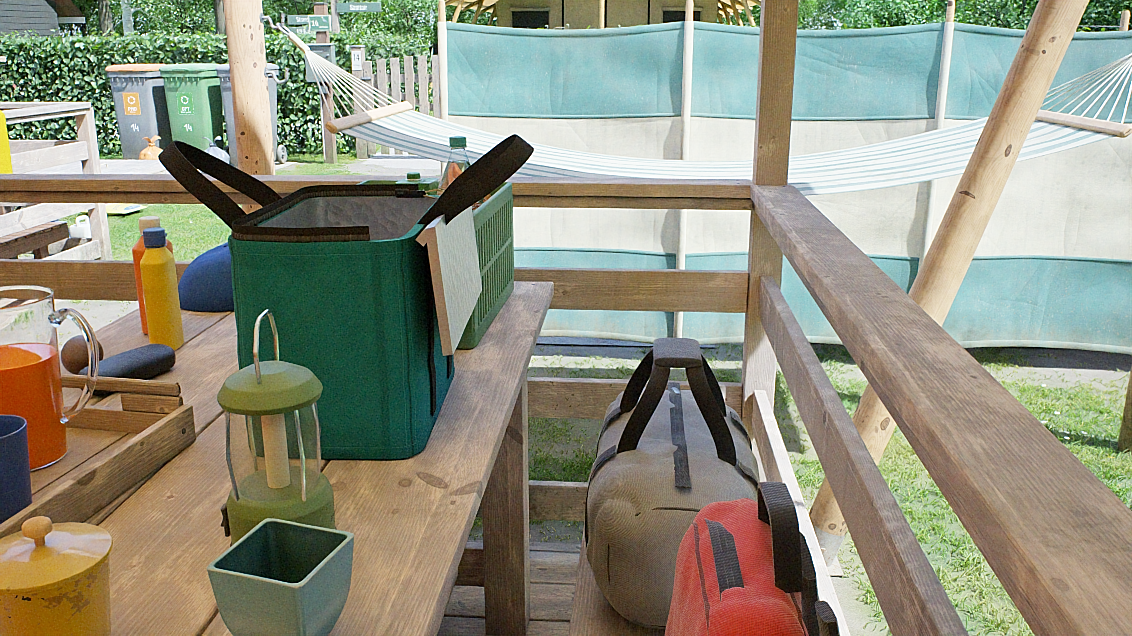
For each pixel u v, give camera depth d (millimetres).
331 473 1116
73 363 1406
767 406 2084
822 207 3675
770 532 825
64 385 1207
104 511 1022
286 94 10820
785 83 1993
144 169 7846
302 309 1097
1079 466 688
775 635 696
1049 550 574
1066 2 1928
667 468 1292
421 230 1141
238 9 2789
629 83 3594
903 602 942
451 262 1186
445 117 3642
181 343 1576
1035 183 3596
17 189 2178
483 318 1631
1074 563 559
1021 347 4031
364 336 1106
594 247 3791
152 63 10422
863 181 2559
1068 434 3101
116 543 958
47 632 732
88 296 2275
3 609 720
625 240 3768
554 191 2082
